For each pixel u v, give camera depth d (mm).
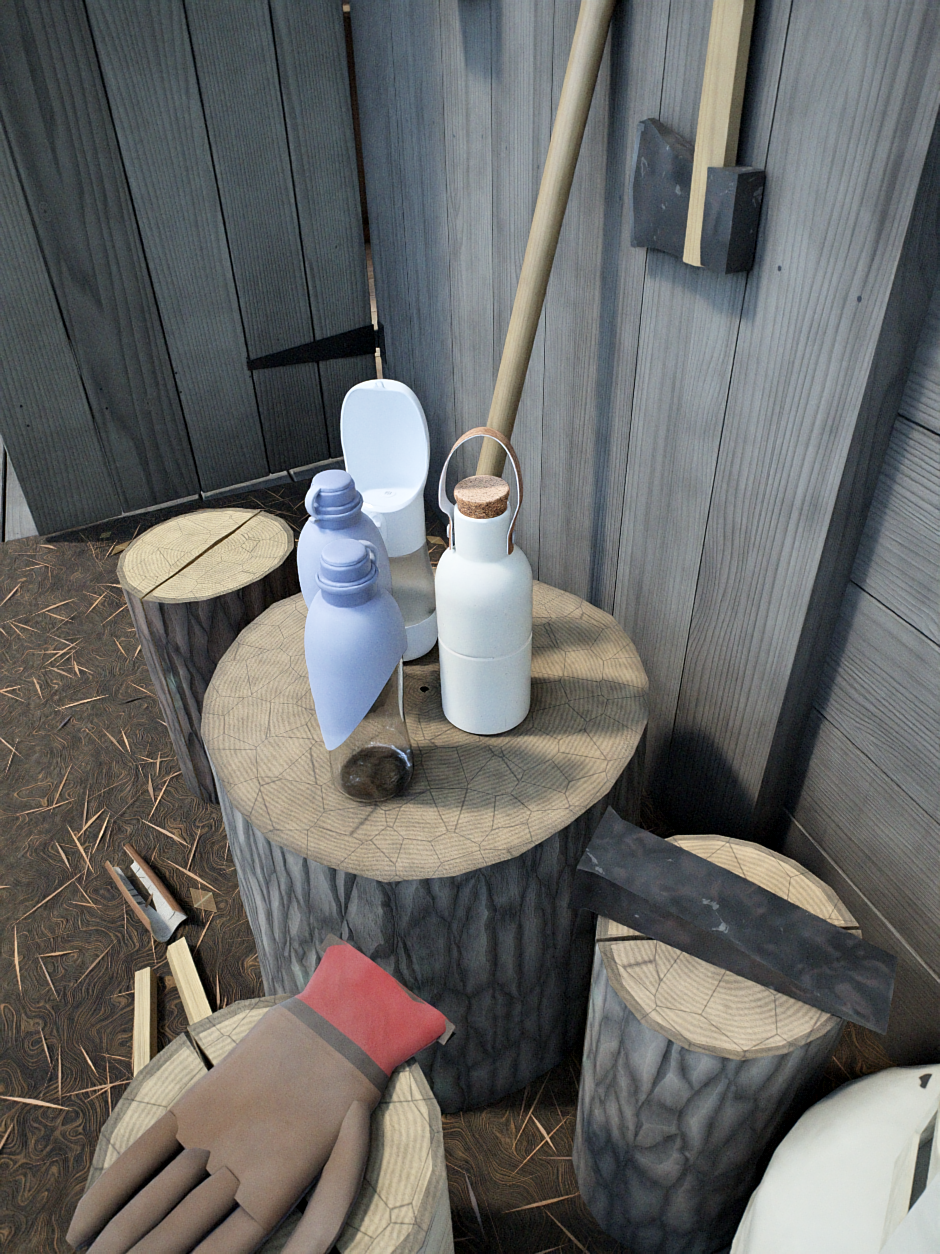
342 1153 493
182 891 1077
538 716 786
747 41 654
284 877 706
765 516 795
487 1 1037
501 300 1215
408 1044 546
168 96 1439
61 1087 894
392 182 1514
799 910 597
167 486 1794
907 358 648
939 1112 437
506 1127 851
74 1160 839
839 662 812
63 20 1323
